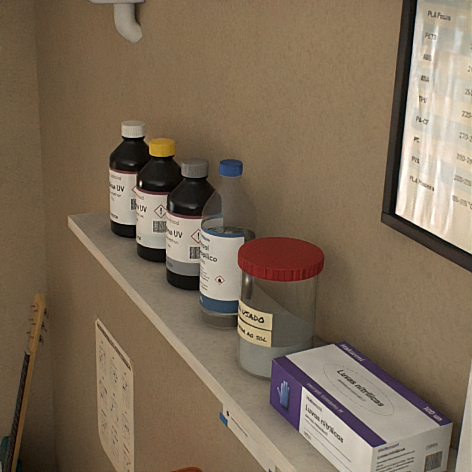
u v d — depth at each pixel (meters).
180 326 1.346
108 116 2.098
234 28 1.447
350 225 1.213
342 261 1.245
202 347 1.286
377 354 1.196
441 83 0.990
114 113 2.055
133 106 1.932
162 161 1.527
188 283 1.458
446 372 1.066
